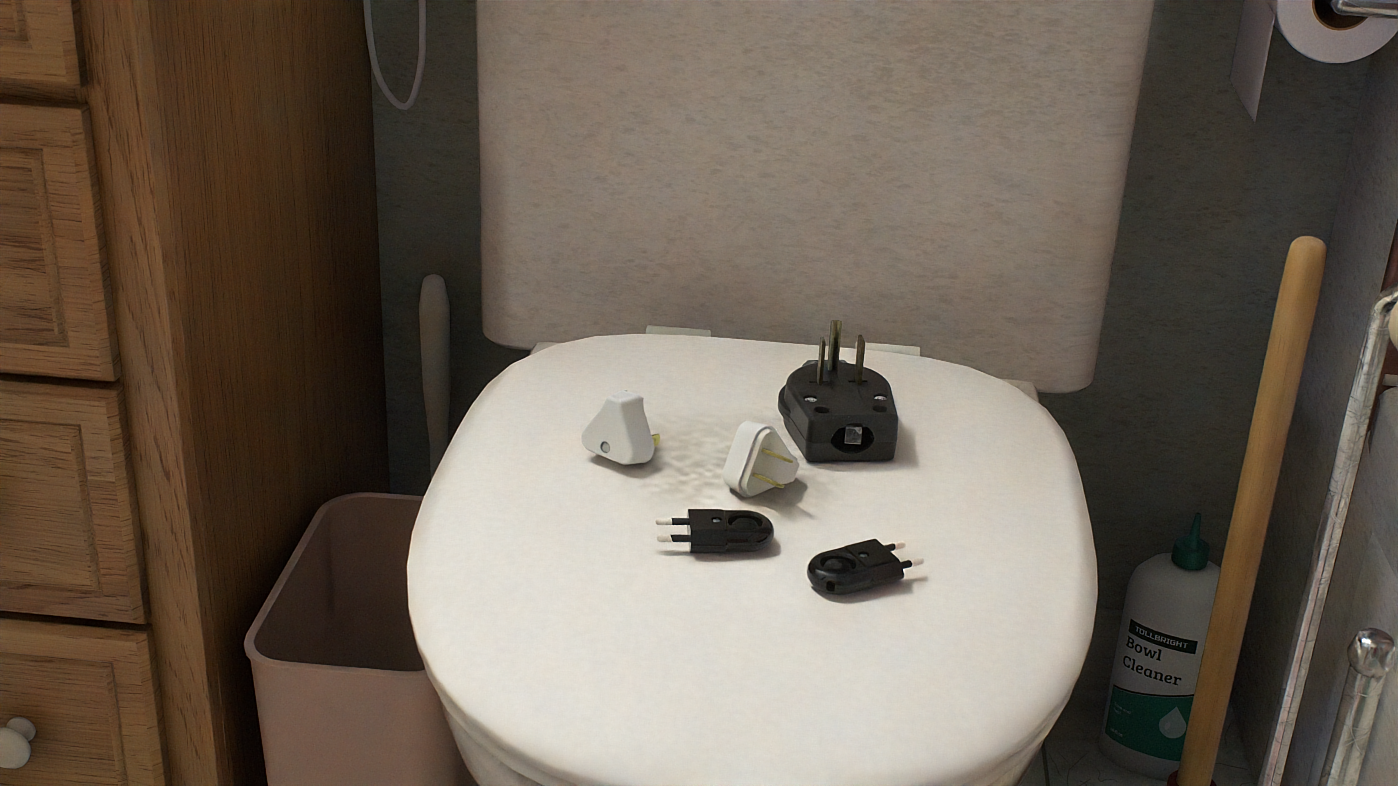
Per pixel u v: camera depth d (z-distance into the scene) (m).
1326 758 0.845
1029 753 0.831
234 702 1.154
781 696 0.773
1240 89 1.238
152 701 1.094
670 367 1.081
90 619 1.082
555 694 0.770
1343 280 1.294
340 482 1.367
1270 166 1.317
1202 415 1.416
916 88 1.112
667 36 1.114
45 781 1.128
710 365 1.086
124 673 1.081
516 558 0.870
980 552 0.894
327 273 1.285
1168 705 1.391
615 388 1.051
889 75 1.110
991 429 1.024
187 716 1.113
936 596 0.854
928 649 0.812
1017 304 1.172
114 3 0.903
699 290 1.191
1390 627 1.132
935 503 0.938
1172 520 1.462
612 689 0.774
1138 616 1.377
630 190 1.163
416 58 1.349
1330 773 0.842
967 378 1.089
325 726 1.115
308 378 1.259
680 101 1.132
